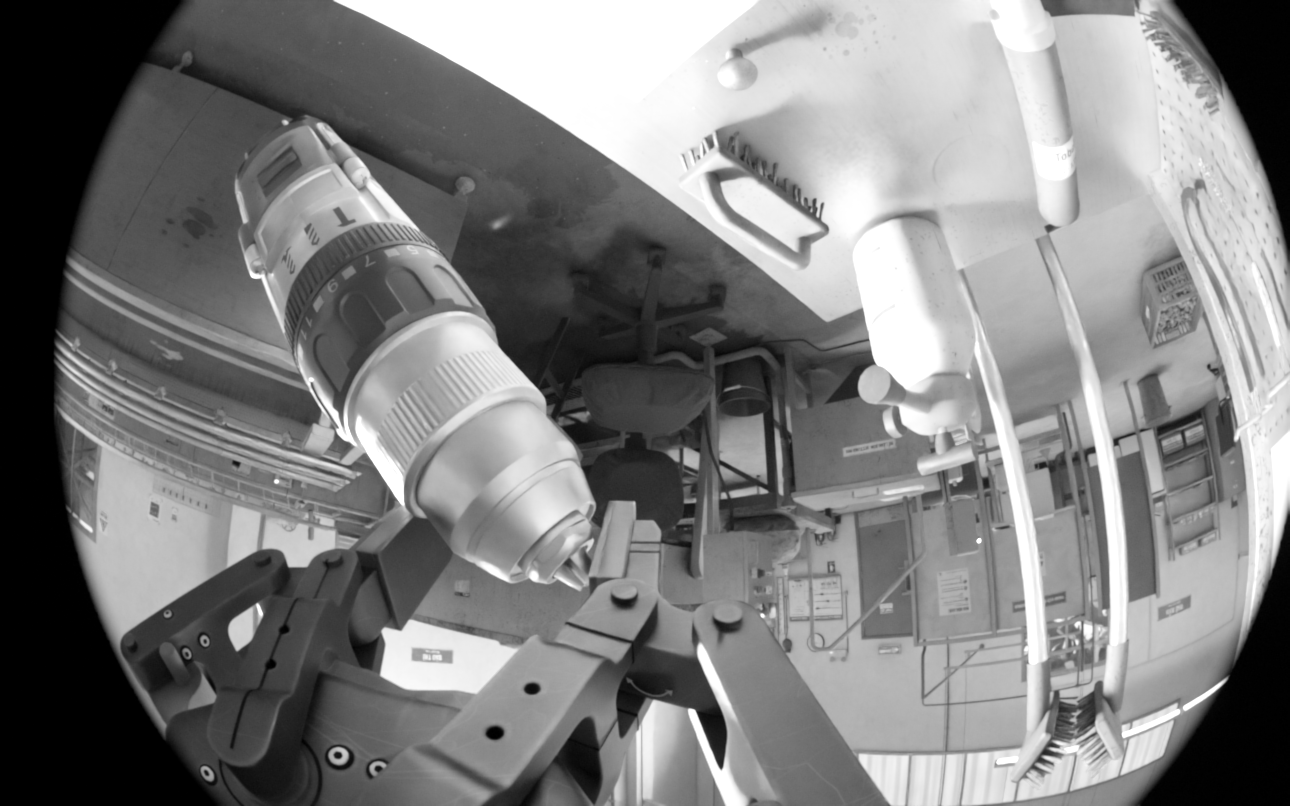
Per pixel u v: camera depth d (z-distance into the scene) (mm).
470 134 1355
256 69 915
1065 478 5442
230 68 858
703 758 7887
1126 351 2566
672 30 337
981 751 4757
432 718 53
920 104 388
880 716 6116
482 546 96
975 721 5082
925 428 484
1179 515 3921
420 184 1382
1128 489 2813
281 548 4481
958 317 469
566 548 101
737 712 58
